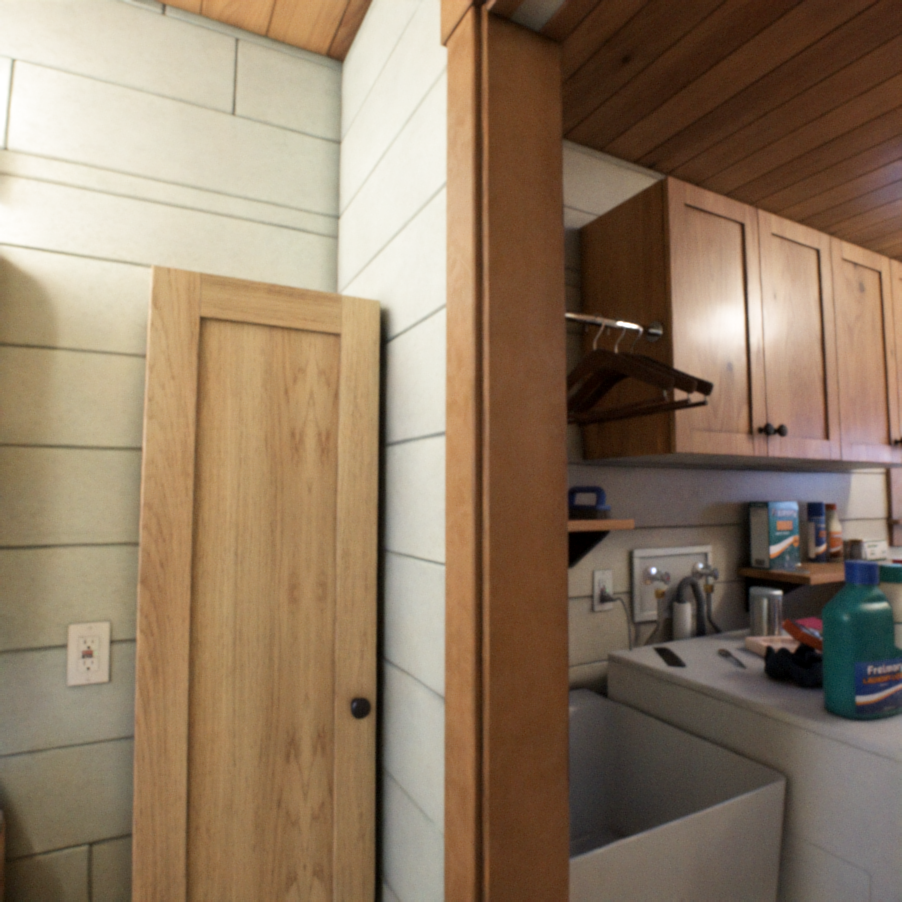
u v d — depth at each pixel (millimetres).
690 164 1819
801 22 1247
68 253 1110
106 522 1112
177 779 848
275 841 912
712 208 1480
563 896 737
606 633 1659
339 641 972
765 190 1968
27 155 1084
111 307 1138
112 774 1089
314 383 986
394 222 1042
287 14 1242
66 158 1114
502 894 697
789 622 1325
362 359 1020
